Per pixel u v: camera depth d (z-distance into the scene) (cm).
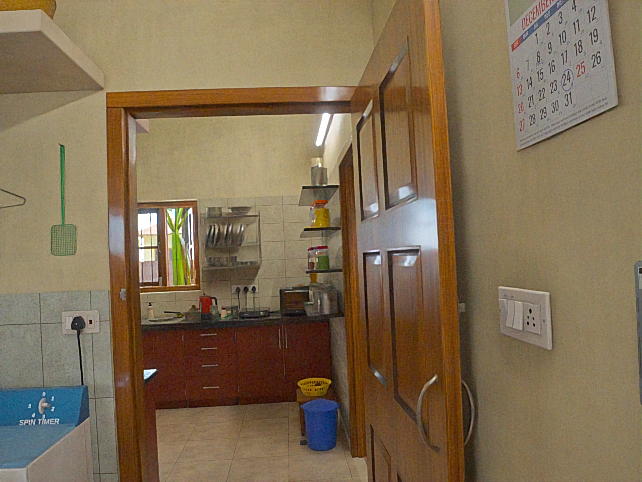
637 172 50.1
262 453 330.9
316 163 361.0
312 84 187.8
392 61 117.6
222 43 185.5
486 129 88.7
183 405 441.8
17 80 165.4
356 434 318.1
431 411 98.7
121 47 182.2
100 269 178.5
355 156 180.1
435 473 97.1
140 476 179.6
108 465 175.1
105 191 179.8
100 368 176.2
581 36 57.0
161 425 395.6
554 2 62.2
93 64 170.0
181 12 184.7
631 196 51.3
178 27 184.3
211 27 185.4
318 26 188.9
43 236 177.3
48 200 177.9
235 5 186.5
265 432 372.0
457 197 105.8
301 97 186.3
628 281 52.3
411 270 110.4
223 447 344.2
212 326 438.8
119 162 179.7
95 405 175.5
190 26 184.7
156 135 501.8
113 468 175.2
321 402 340.5
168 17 184.2
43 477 130.6
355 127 177.3
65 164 178.9
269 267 505.6
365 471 295.7
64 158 178.6
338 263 353.4
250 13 186.9
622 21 50.8
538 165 70.9
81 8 181.5
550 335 68.5
